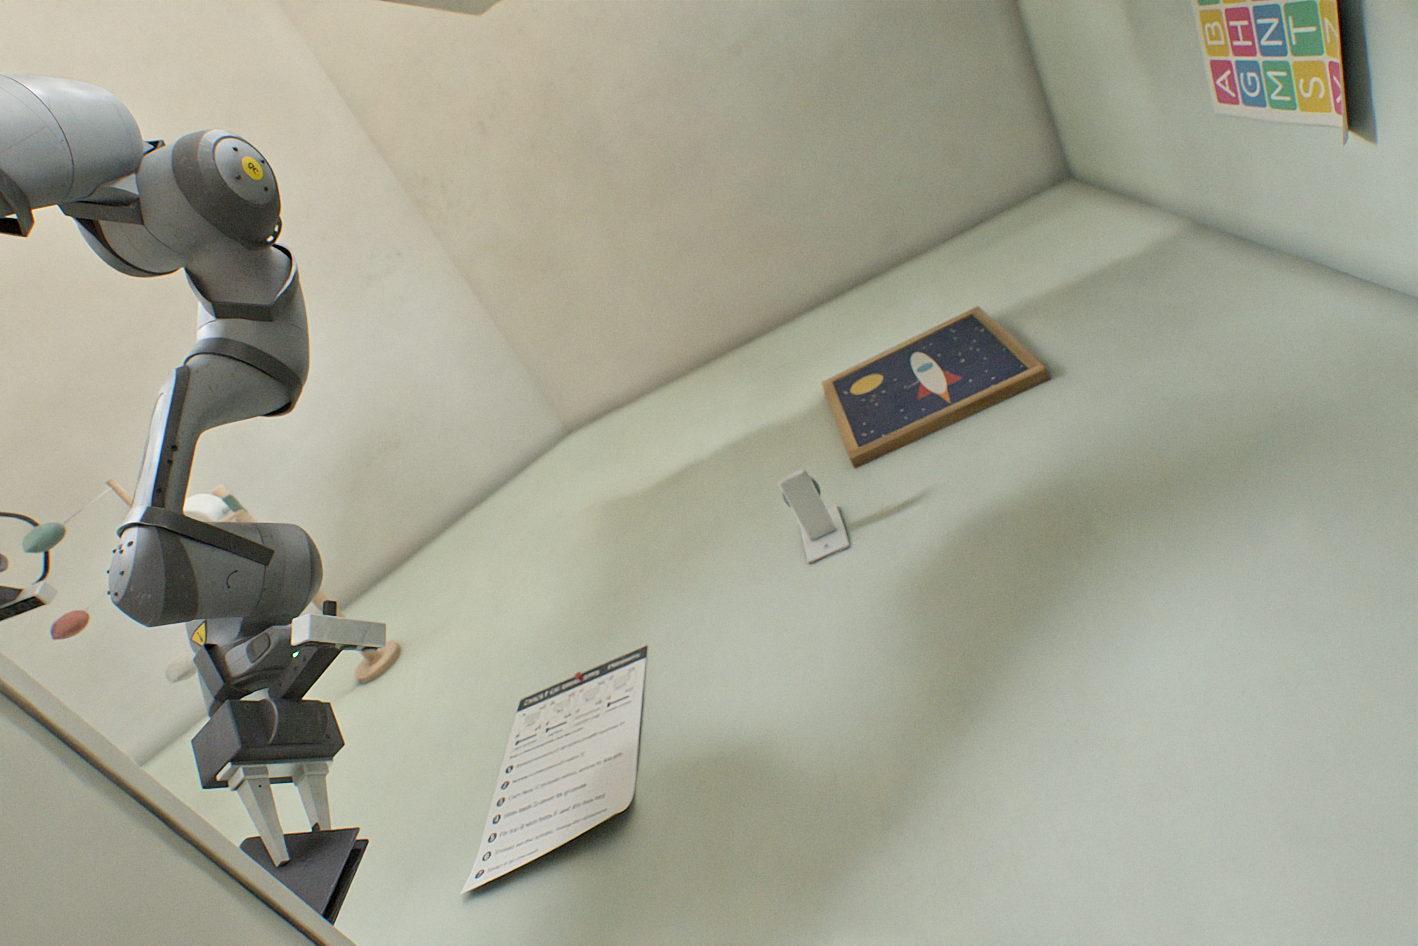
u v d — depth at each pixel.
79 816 0.503
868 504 1.083
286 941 0.592
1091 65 1.370
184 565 0.725
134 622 1.569
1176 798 0.582
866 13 1.556
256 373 0.825
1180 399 0.939
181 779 1.464
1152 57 1.174
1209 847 0.546
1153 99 1.225
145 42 1.454
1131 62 1.238
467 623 1.399
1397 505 0.686
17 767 0.484
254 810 0.708
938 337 1.352
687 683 0.966
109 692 1.564
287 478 1.672
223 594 0.754
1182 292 1.123
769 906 0.673
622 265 1.786
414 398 1.781
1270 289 1.026
